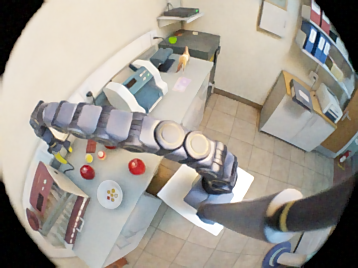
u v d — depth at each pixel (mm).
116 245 473
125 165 628
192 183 573
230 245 1009
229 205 184
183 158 252
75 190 455
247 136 1689
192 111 1030
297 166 1398
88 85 642
